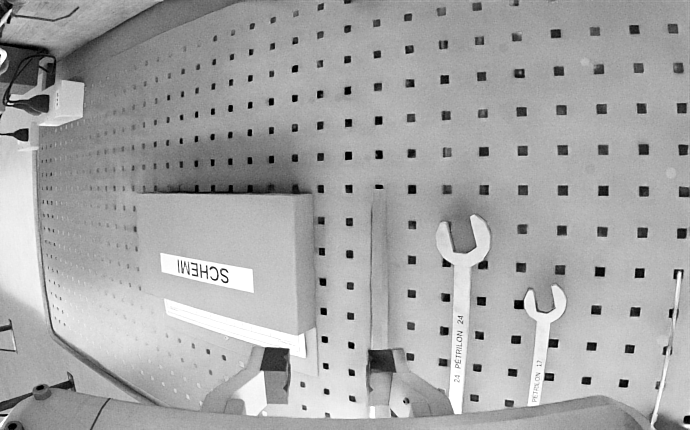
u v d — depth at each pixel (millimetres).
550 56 349
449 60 398
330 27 464
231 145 550
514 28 364
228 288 510
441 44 476
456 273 381
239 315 504
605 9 319
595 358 338
